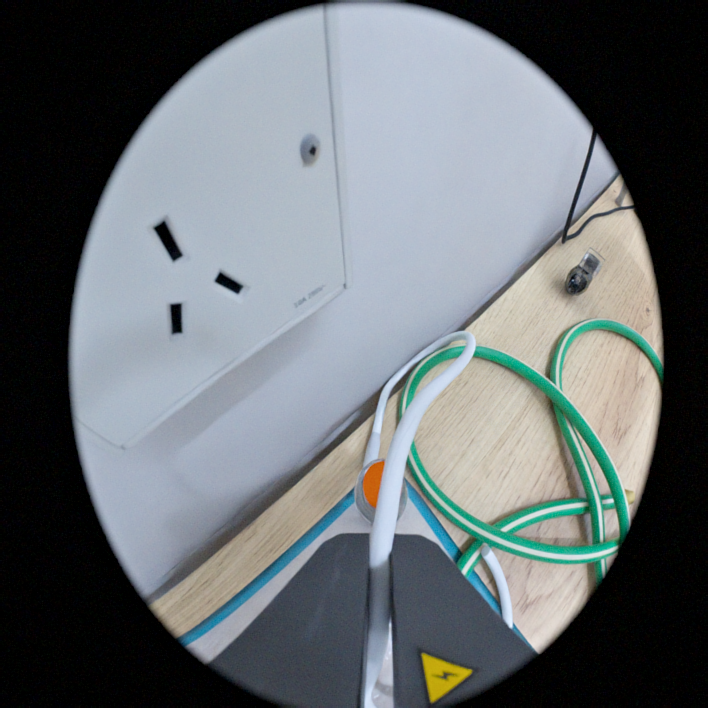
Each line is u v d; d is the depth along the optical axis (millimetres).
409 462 207
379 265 150
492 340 271
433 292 221
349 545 80
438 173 136
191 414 120
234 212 51
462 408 238
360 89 83
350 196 109
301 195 58
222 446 151
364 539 83
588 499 183
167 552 179
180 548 189
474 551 177
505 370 255
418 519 197
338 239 73
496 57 107
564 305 293
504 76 119
